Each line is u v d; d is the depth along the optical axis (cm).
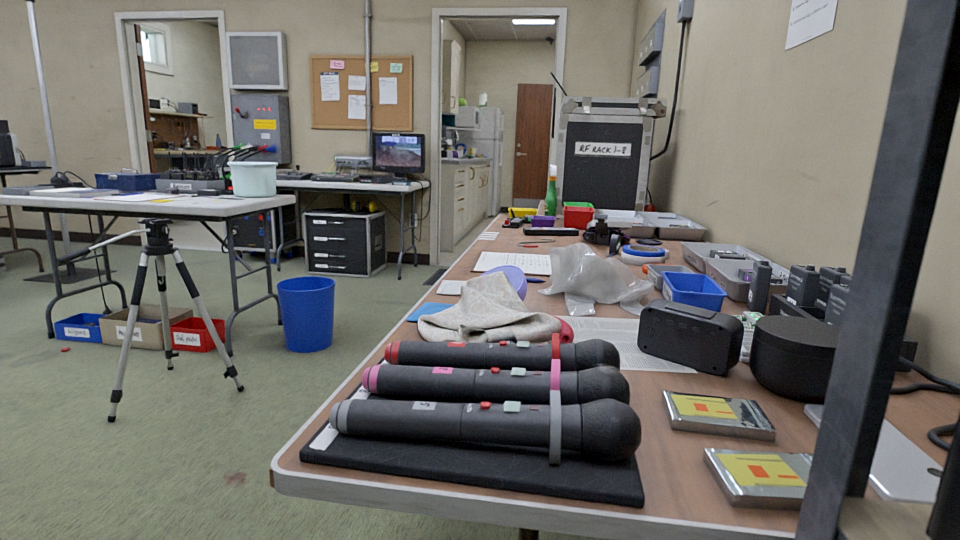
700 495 41.3
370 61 405.2
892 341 28.9
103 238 277.2
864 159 85.2
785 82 117.5
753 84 137.3
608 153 218.7
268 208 261.9
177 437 171.5
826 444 29.9
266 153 419.7
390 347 59.8
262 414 188.4
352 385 58.4
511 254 133.3
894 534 28.0
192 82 689.8
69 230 483.9
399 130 414.1
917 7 24.3
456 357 58.3
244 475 153.2
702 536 37.9
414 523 136.4
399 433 44.3
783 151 116.5
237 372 203.7
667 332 67.6
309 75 416.0
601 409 42.4
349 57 406.3
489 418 43.3
